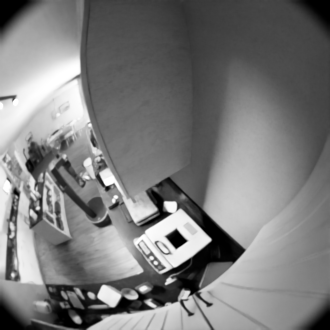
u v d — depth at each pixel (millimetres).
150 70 281
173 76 335
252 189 391
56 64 309
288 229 126
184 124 498
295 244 55
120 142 375
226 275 230
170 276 610
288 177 224
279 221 222
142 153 456
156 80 315
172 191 1099
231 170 457
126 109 323
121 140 374
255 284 64
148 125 403
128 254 1443
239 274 168
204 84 353
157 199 1128
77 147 3689
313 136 85
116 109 304
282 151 225
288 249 68
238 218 524
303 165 152
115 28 94
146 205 964
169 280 527
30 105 621
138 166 479
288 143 194
